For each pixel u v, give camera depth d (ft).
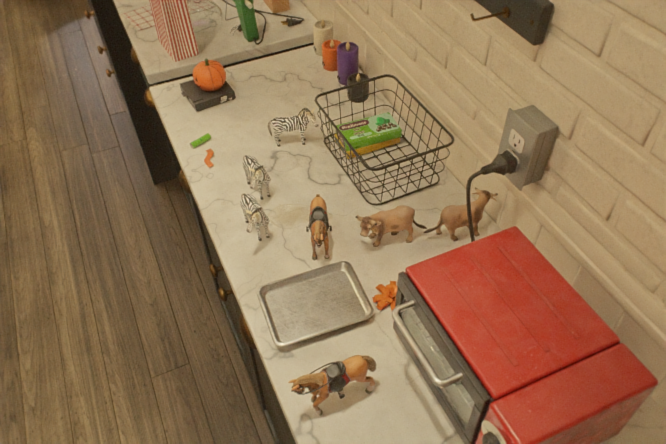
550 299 2.597
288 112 4.453
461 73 3.490
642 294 2.686
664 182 2.395
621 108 2.471
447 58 3.601
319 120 4.377
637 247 2.644
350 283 3.311
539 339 2.461
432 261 2.758
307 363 3.018
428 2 3.582
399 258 3.467
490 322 2.525
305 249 3.533
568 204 2.976
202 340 6.611
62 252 7.546
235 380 6.268
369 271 3.408
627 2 2.283
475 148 3.584
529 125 2.832
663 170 2.395
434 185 3.876
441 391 2.749
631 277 2.728
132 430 5.935
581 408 2.259
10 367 6.457
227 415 6.009
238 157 4.118
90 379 6.329
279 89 4.658
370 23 4.381
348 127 4.078
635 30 2.301
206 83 4.421
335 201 3.801
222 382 6.257
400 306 2.648
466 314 2.555
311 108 4.479
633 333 2.841
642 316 2.736
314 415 2.830
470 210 3.246
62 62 10.556
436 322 2.547
